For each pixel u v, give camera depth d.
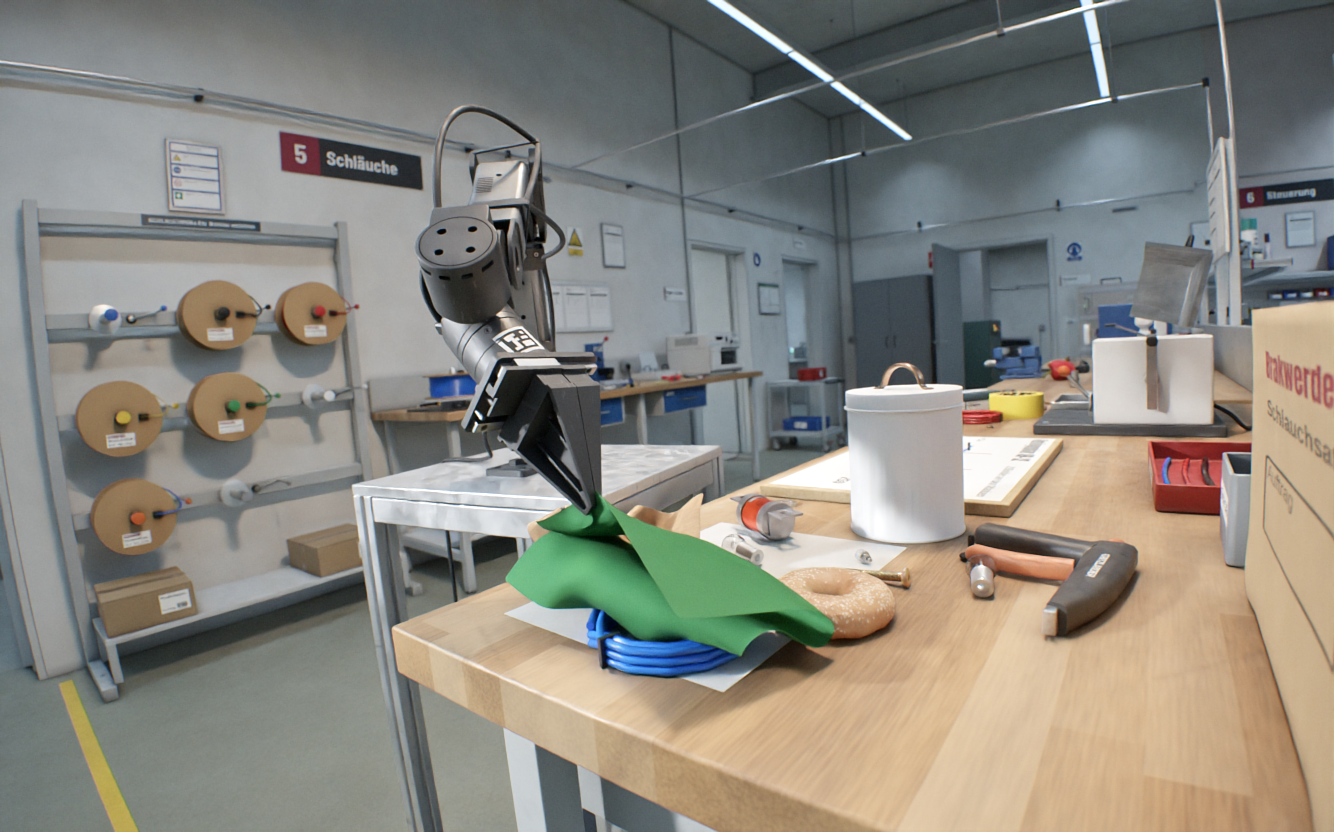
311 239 3.076
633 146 4.002
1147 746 0.266
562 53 4.397
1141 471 0.785
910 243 7.539
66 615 2.262
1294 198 5.215
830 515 0.711
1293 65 5.045
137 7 2.401
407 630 0.470
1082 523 0.600
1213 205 1.999
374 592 0.916
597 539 0.502
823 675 0.366
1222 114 5.479
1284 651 0.273
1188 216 5.788
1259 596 0.348
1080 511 0.640
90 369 2.351
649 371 4.782
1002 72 6.654
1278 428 0.316
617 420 3.835
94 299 2.357
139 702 2.036
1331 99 4.903
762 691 0.354
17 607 2.258
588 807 0.546
